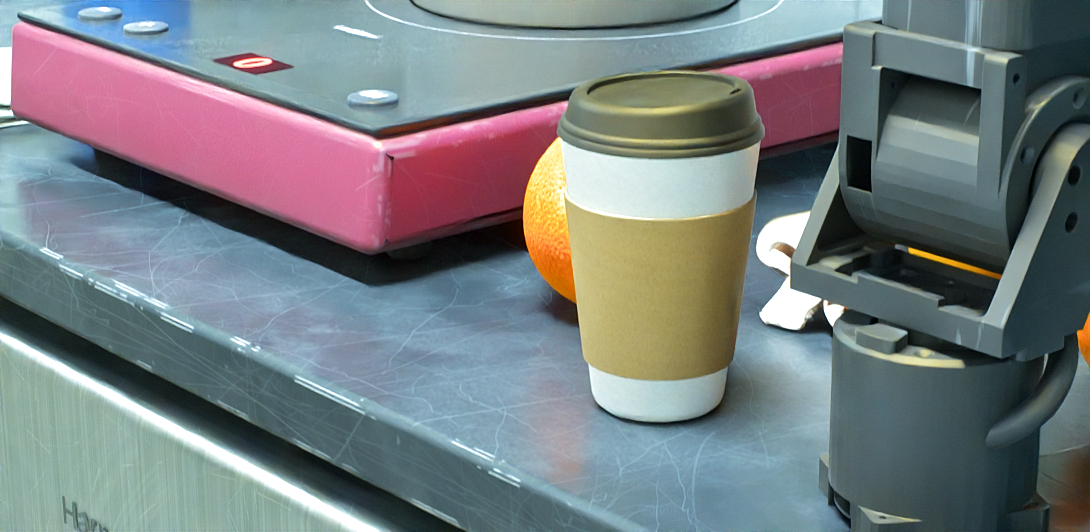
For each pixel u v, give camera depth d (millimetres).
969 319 674
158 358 920
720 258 775
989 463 692
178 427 980
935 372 682
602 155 762
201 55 1033
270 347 869
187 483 977
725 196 768
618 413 799
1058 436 784
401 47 1045
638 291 774
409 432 799
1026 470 703
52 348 1063
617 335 784
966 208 679
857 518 708
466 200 946
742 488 746
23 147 1131
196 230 1005
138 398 1006
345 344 872
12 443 1095
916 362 683
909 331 695
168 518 995
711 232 769
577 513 737
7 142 1140
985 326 670
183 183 1072
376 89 974
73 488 1057
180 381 911
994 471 694
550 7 1073
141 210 1033
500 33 1070
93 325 956
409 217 929
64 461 1059
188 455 972
